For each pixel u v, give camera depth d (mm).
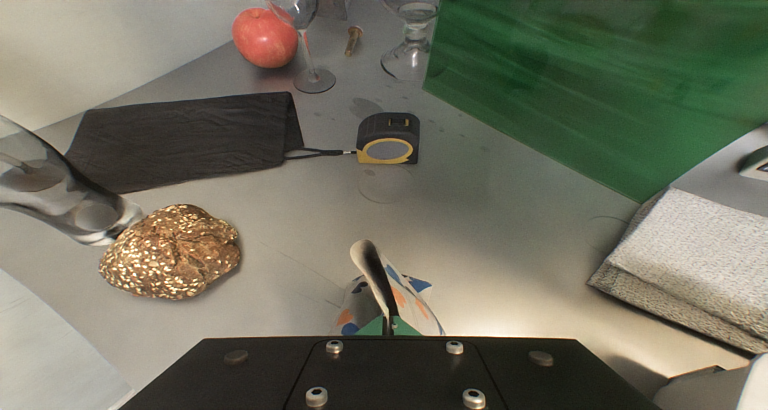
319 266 392
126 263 362
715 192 427
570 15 357
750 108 323
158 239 366
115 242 385
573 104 403
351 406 90
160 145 486
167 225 384
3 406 812
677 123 354
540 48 391
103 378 956
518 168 454
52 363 809
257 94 518
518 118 459
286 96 516
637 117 371
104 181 457
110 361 352
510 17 393
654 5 319
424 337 127
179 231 374
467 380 101
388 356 114
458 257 393
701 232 380
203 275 373
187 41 569
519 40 401
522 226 411
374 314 314
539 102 428
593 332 350
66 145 494
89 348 849
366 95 534
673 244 373
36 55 475
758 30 300
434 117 506
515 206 425
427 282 378
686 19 311
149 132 499
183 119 507
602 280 368
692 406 271
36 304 687
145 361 350
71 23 477
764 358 242
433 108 515
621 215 415
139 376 344
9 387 786
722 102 329
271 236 414
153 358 351
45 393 859
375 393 95
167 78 563
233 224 424
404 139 417
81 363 865
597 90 379
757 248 371
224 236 397
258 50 519
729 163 447
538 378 102
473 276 381
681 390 292
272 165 469
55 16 468
